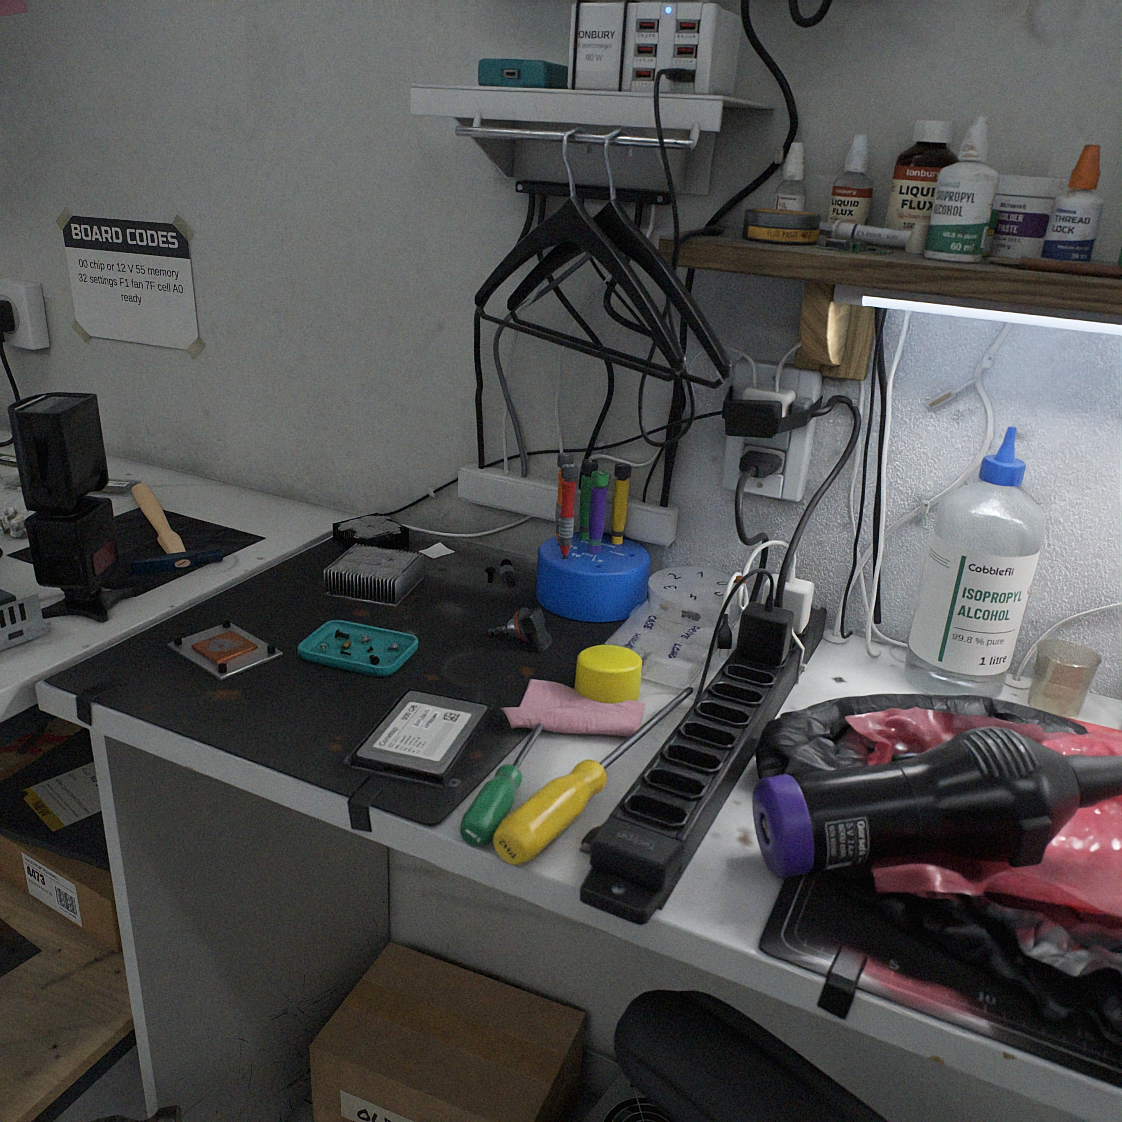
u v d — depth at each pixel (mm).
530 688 840
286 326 1160
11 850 1196
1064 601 881
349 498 1204
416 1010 1275
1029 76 767
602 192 927
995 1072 538
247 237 1142
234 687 820
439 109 827
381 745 737
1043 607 890
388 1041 1230
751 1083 614
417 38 973
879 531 888
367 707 803
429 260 1049
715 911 616
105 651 863
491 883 659
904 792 622
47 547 886
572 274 984
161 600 965
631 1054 639
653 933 612
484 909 1338
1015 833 611
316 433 1193
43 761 1317
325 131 1052
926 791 622
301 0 1014
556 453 1058
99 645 883
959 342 848
